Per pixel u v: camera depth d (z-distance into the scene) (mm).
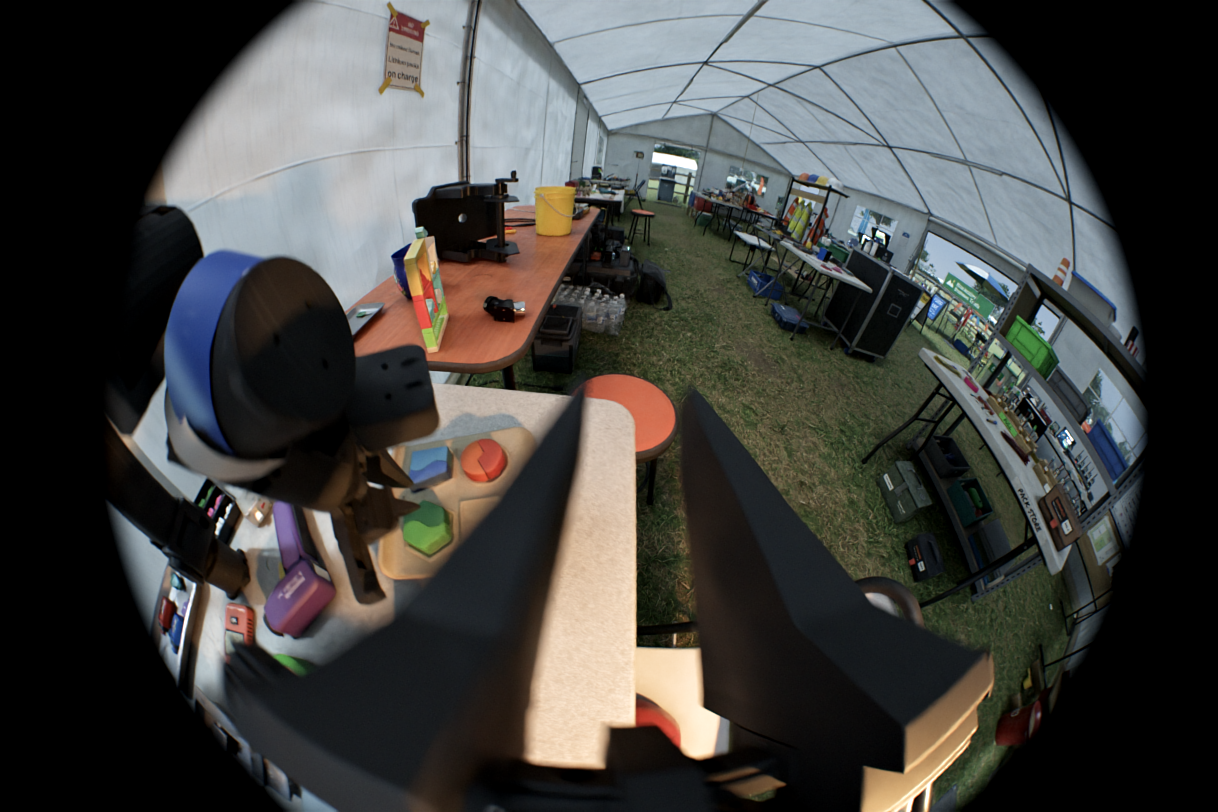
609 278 2123
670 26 1164
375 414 109
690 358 1892
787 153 5642
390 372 123
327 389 73
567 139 2616
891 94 1290
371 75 293
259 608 130
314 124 242
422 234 388
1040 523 313
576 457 60
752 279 3127
